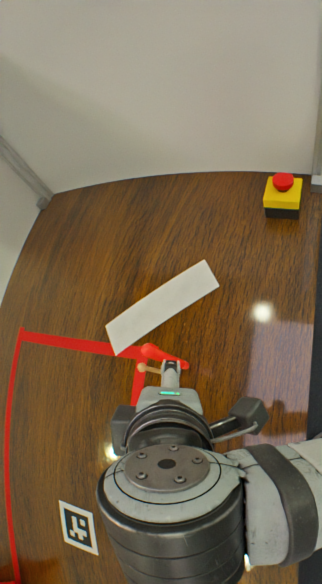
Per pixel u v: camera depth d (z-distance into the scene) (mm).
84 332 393
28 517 265
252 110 367
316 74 299
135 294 423
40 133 281
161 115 347
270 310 439
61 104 244
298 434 391
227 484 95
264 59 269
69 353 378
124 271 432
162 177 502
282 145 452
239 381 403
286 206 453
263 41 238
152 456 95
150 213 472
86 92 244
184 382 393
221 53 250
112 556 286
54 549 259
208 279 443
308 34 229
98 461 336
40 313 388
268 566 325
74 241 440
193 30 201
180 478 84
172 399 173
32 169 362
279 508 98
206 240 464
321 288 1347
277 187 423
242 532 96
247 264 457
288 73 297
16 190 348
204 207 485
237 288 444
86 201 471
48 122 266
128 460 87
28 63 141
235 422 198
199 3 161
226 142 437
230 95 332
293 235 482
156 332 409
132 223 462
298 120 392
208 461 102
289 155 478
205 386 396
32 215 430
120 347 394
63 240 438
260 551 97
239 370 408
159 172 496
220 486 91
